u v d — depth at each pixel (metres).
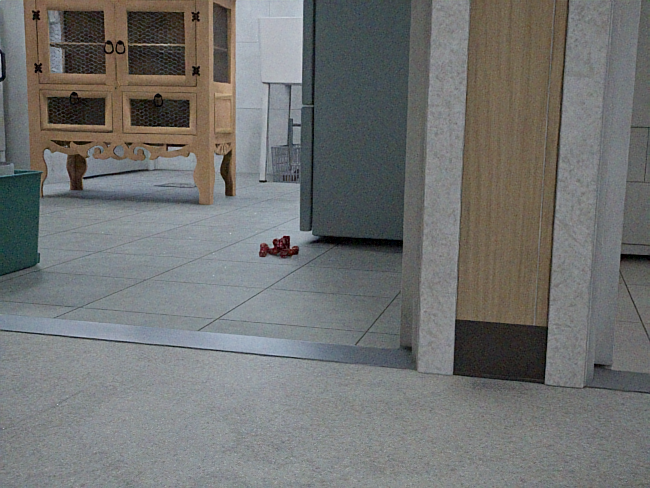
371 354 1.427
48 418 1.121
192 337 1.510
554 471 0.987
